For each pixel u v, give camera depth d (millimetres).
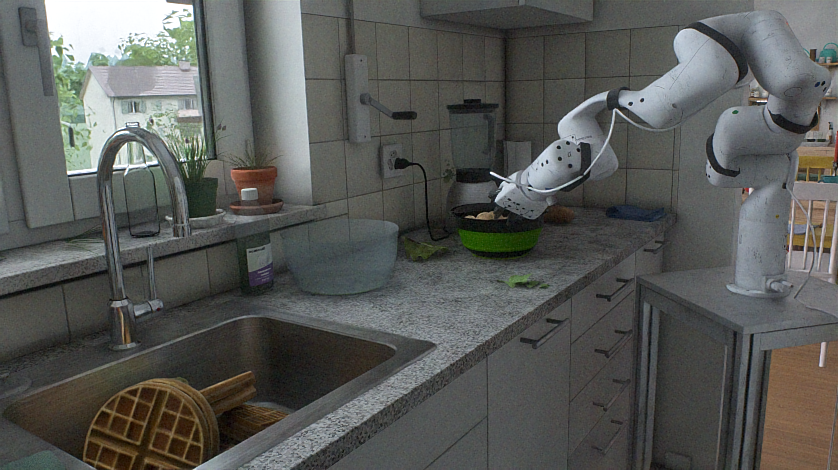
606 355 1611
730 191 1998
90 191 1286
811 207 2940
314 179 1577
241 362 1206
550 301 1264
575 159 1194
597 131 1229
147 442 834
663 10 2005
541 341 1236
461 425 1091
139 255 1183
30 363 1008
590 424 1675
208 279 1343
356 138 1648
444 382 953
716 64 1054
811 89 1048
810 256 3295
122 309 1036
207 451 820
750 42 1100
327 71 1579
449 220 1867
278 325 1189
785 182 1282
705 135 2008
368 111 1670
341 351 1109
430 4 1849
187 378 1110
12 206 1185
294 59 1524
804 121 1155
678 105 1106
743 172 1298
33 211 1197
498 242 1536
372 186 1768
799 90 1047
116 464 829
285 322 1177
